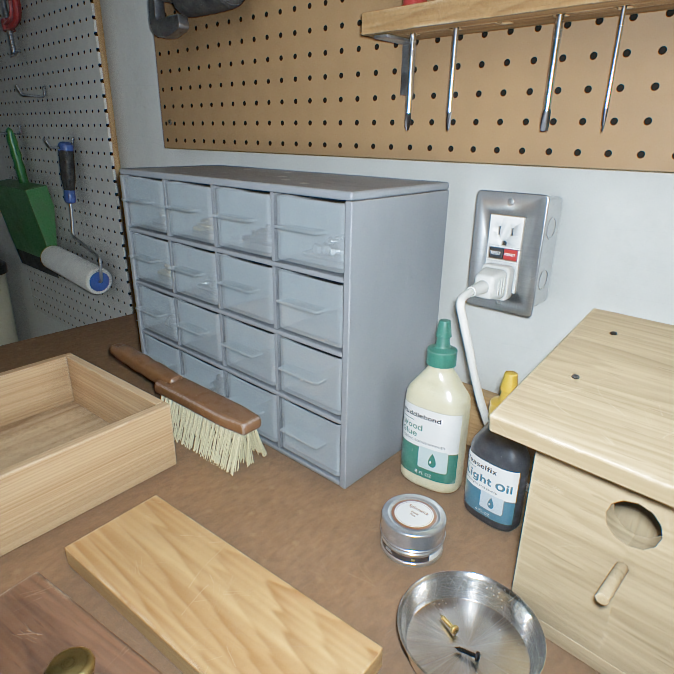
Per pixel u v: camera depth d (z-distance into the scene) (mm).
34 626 370
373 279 493
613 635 347
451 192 582
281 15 647
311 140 666
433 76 536
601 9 399
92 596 417
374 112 594
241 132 750
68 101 1071
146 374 661
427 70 539
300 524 497
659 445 290
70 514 496
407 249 523
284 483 555
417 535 438
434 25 465
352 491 544
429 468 537
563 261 521
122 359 694
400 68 559
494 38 487
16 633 365
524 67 476
